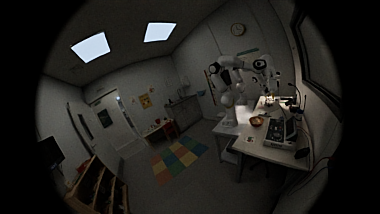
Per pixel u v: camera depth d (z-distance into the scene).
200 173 1.112
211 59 1.595
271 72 0.386
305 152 0.153
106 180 0.812
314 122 0.175
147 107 2.366
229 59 0.567
